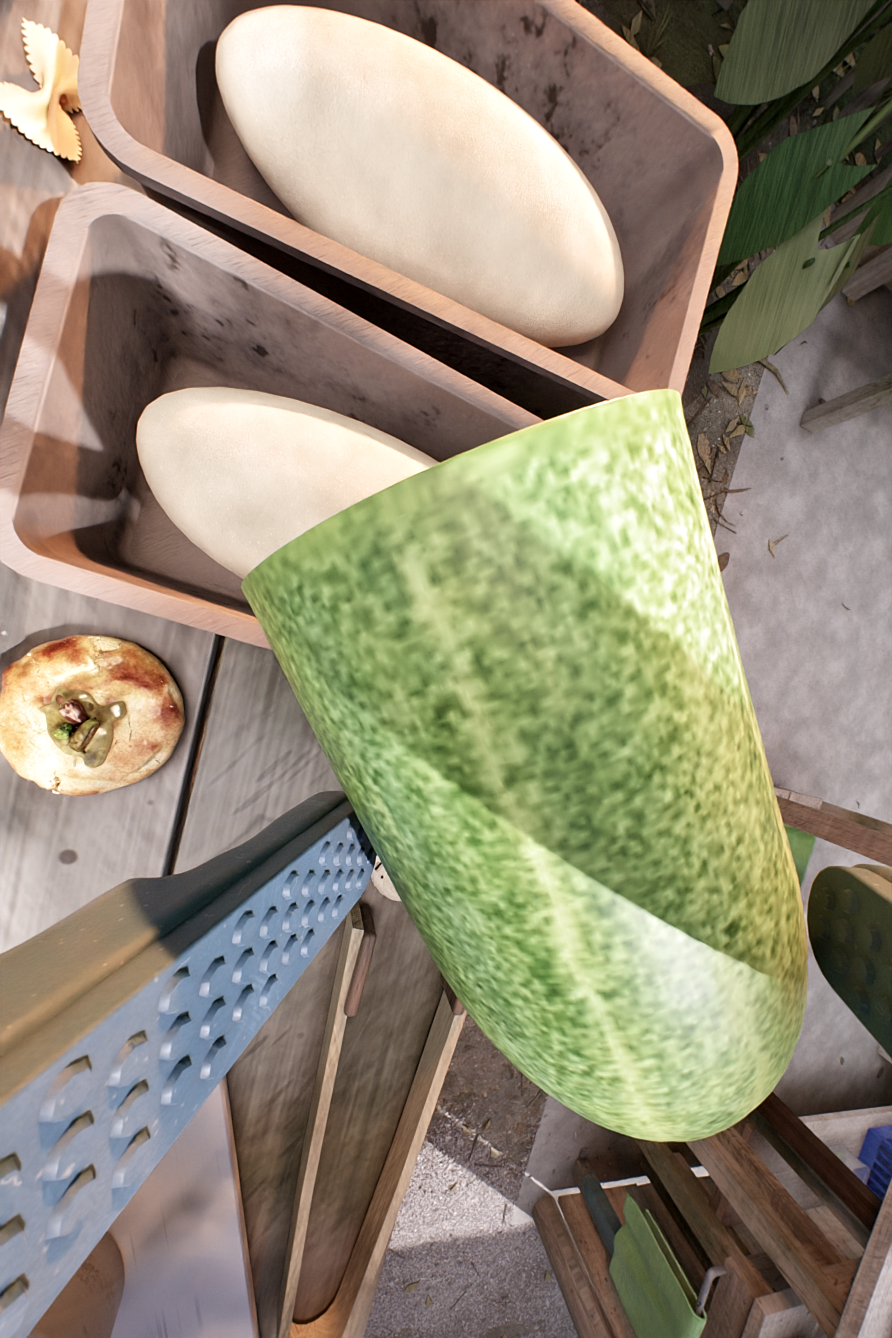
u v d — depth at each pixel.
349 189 0.173
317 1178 0.299
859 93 1.184
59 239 0.140
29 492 0.150
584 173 0.220
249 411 0.169
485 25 0.178
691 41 1.106
